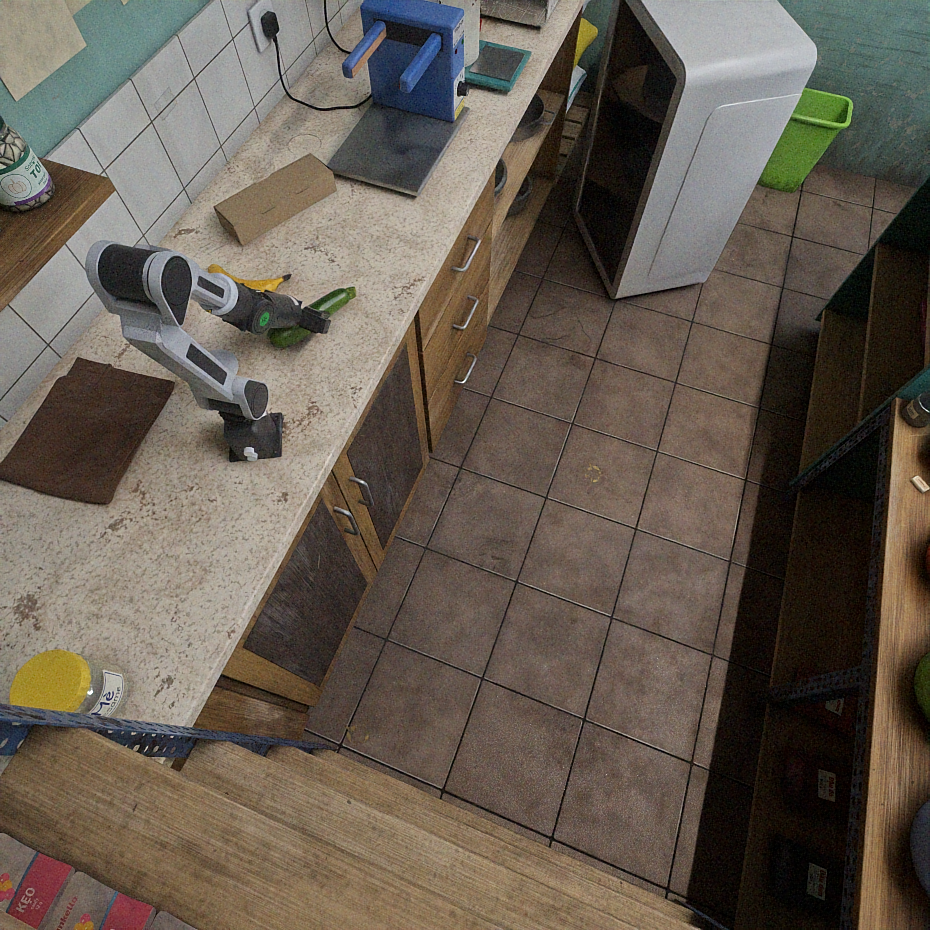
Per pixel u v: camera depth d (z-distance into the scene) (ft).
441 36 4.086
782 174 8.310
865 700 3.817
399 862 2.548
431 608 5.846
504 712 5.427
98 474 3.298
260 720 3.938
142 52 3.599
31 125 3.125
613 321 7.458
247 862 1.557
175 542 3.183
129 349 3.749
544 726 5.376
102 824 1.593
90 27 3.251
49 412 3.505
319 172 4.241
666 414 6.858
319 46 5.147
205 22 3.920
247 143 4.639
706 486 6.449
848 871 3.437
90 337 3.790
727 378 7.081
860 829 3.438
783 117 5.596
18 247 2.441
